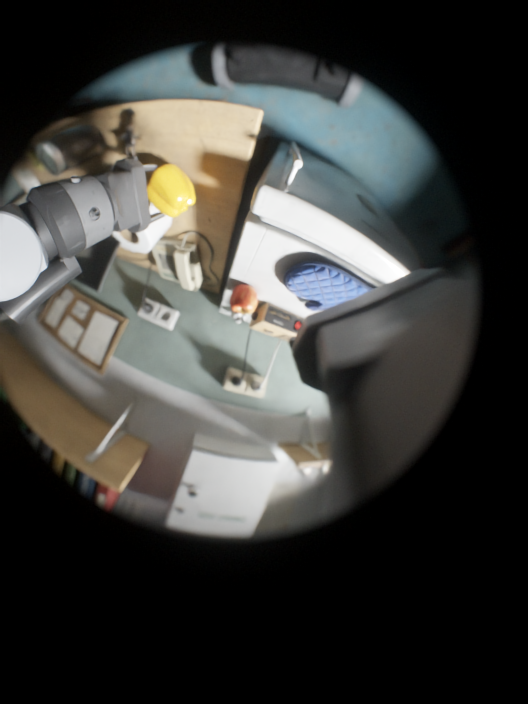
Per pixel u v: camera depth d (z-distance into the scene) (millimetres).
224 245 401
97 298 572
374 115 259
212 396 498
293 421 485
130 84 314
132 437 348
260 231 224
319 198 187
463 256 402
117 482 151
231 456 317
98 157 209
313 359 75
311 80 203
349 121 336
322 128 418
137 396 436
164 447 368
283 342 647
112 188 126
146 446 336
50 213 68
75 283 573
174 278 557
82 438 215
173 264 495
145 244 322
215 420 455
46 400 238
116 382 442
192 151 197
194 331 603
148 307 534
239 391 484
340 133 401
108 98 359
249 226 222
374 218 238
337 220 167
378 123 277
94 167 234
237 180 232
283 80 233
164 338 566
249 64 197
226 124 149
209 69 282
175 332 586
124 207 156
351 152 452
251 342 624
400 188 451
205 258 480
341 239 184
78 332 472
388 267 181
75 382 388
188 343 577
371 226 201
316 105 337
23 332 378
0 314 347
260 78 244
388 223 273
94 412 360
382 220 261
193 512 189
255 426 463
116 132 162
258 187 169
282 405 515
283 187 173
